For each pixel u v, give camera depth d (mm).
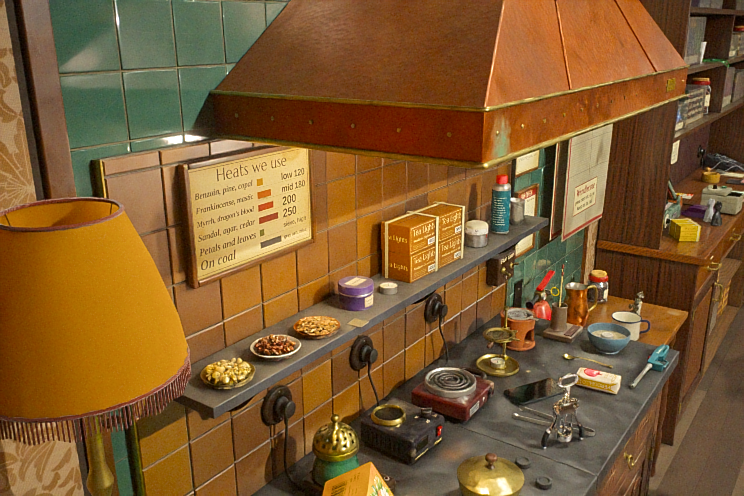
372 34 1093
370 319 1387
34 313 750
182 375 872
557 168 2398
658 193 2866
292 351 1236
